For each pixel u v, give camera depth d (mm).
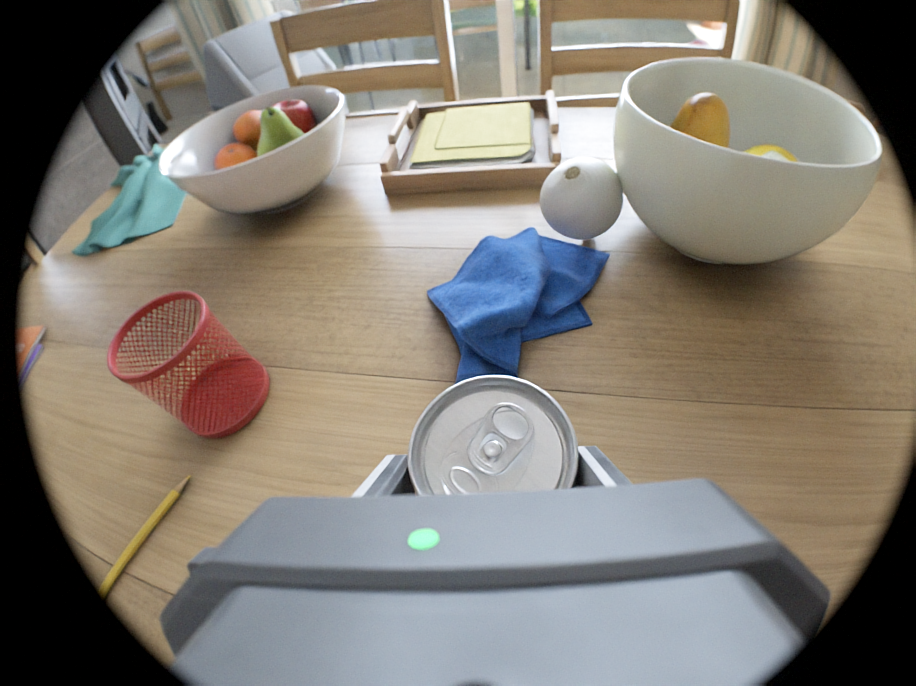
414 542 62
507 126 540
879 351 295
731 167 249
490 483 125
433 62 815
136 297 451
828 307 330
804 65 1154
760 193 250
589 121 591
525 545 60
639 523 63
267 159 408
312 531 66
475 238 440
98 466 309
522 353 337
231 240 498
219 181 409
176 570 251
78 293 479
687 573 52
